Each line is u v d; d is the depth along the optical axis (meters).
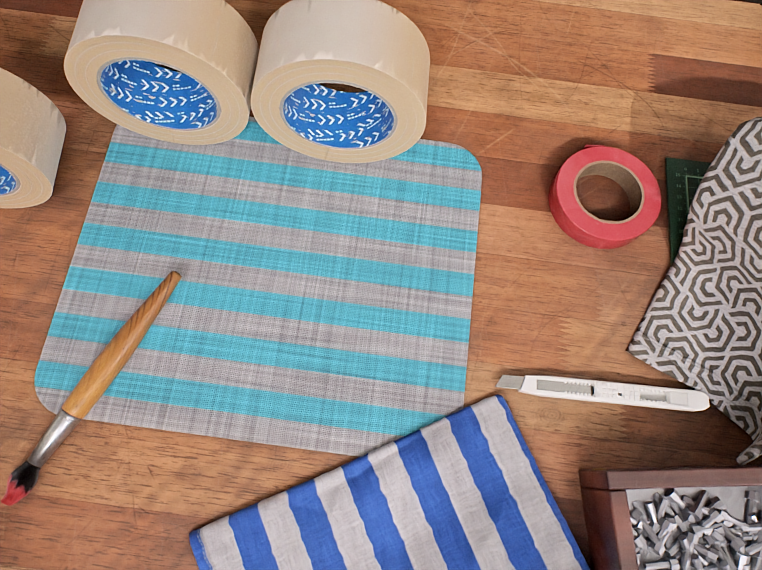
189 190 0.431
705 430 0.389
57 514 0.359
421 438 0.372
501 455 0.375
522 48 0.486
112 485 0.365
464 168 0.445
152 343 0.393
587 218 0.416
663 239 0.434
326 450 0.375
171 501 0.363
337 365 0.393
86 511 0.360
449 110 0.464
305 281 0.411
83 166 0.436
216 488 0.367
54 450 0.362
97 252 0.413
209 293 0.406
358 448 0.376
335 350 0.396
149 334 0.395
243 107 0.389
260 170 0.438
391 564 0.352
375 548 0.355
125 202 0.426
